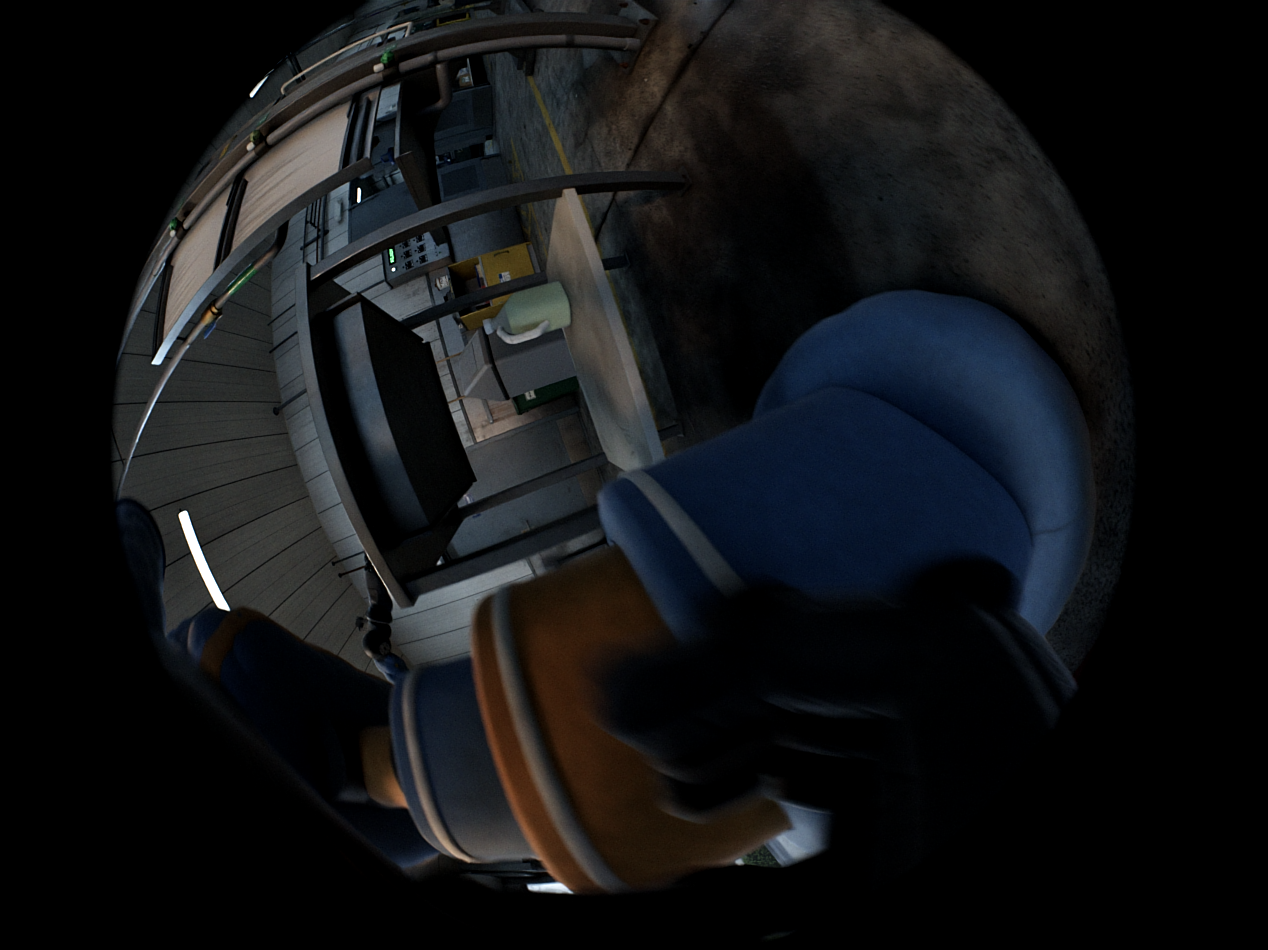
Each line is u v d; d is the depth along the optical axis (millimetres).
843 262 318
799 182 302
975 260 134
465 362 1623
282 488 1824
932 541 107
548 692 121
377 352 451
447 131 2052
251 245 169
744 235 466
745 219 442
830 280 355
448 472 701
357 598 2466
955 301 140
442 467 669
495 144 2599
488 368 1500
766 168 334
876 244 254
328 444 353
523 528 3305
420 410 630
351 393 413
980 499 111
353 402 416
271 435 1783
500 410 2948
